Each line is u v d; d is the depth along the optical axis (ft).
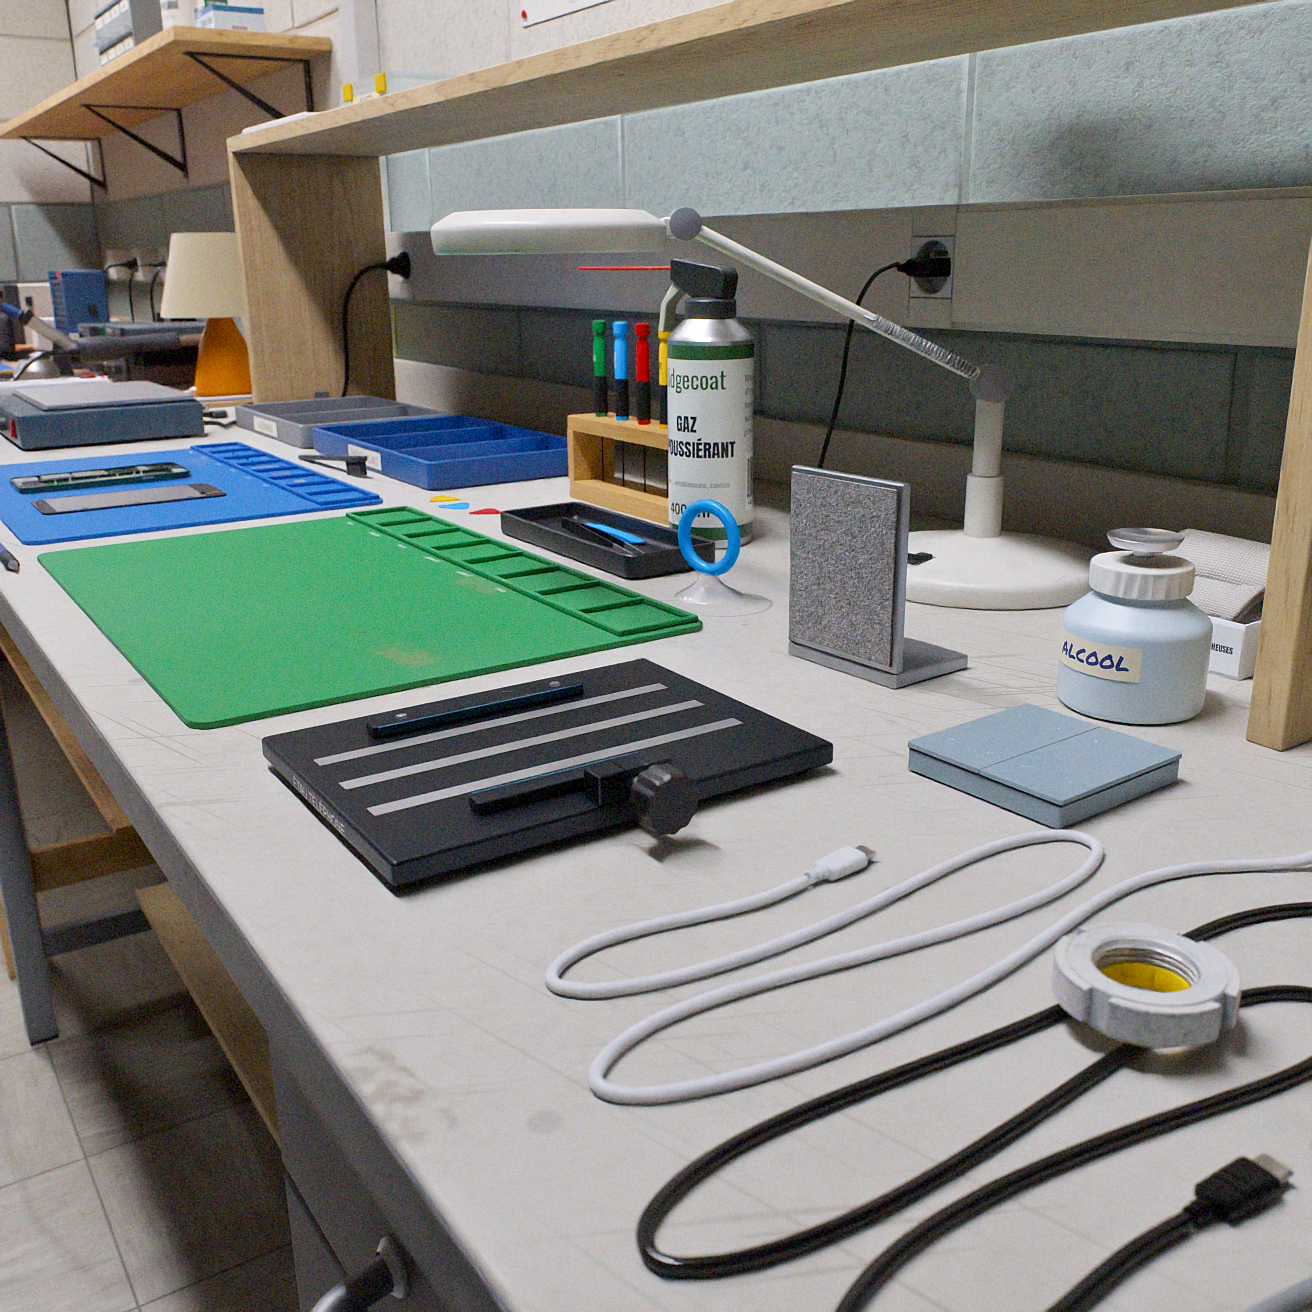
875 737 1.946
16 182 11.585
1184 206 2.629
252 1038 5.269
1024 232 2.974
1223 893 1.465
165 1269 4.898
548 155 5.038
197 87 7.989
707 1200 1.002
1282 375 2.712
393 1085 1.145
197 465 4.494
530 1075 1.157
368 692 2.147
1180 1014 1.125
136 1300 4.754
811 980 1.301
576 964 1.336
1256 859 1.515
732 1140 1.048
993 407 2.738
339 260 5.780
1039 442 3.274
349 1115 1.156
